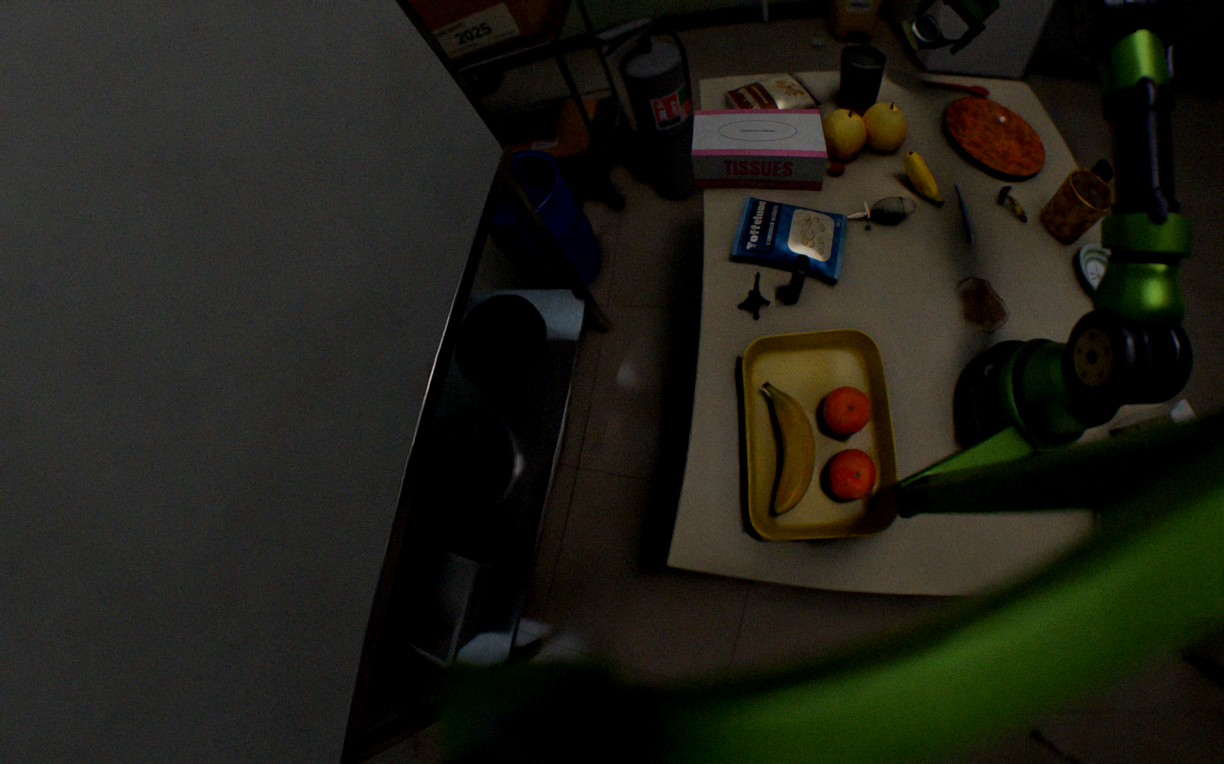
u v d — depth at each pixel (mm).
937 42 408
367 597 476
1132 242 110
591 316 1344
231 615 305
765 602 876
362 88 440
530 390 1186
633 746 68
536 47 994
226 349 327
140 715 191
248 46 302
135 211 242
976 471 190
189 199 283
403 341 543
